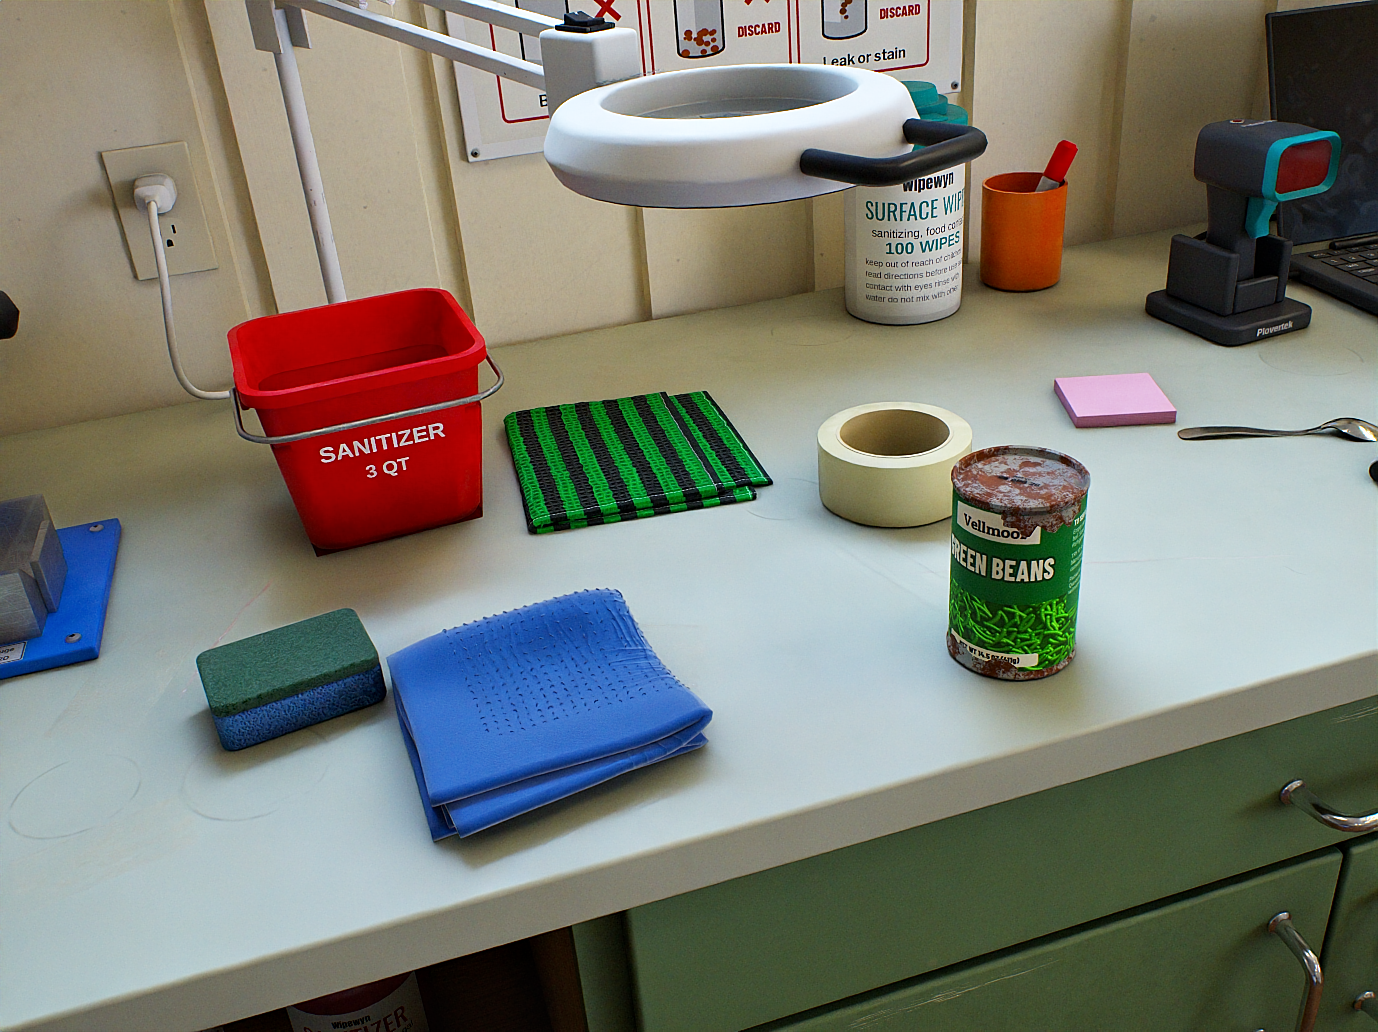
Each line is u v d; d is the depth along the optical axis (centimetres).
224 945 58.9
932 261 118.3
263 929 59.6
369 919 59.6
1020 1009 81.0
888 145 60.3
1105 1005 83.6
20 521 88.1
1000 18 126.8
